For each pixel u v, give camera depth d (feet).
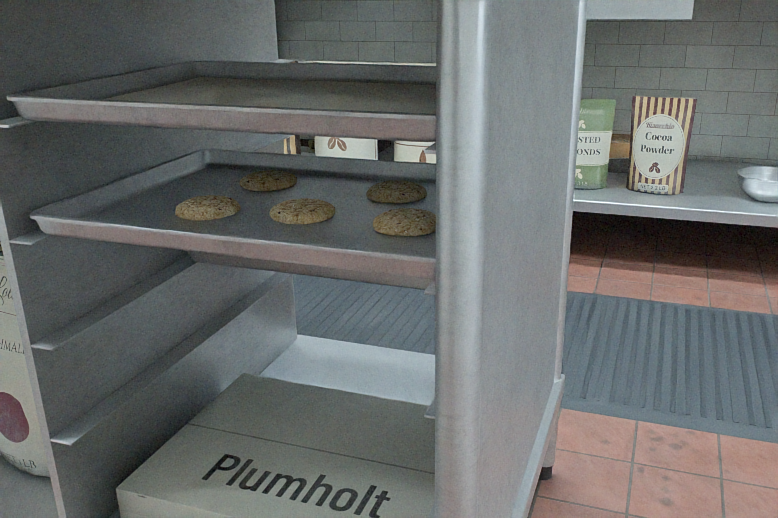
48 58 2.656
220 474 3.177
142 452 3.407
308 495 3.038
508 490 3.049
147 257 3.292
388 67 3.072
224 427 3.509
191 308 3.651
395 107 2.491
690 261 7.791
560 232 3.766
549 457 4.407
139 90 3.002
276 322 4.503
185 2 3.353
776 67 8.343
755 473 4.500
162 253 3.390
